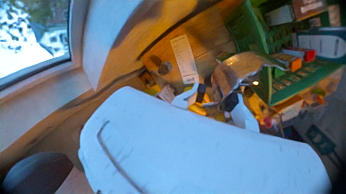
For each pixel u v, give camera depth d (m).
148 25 0.207
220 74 0.064
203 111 0.338
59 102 0.179
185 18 0.274
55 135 0.232
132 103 0.057
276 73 0.103
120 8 0.092
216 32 0.226
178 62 0.345
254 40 0.107
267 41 0.138
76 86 0.274
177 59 0.340
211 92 0.350
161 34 0.334
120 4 0.087
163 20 0.220
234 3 0.141
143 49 0.394
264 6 0.085
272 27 0.104
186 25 0.255
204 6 0.215
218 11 0.182
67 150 0.263
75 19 0.107
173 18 0.235
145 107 0.053
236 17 0.116
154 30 0.260
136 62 0.558
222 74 0.061
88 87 0.332
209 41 0.253
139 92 0.068
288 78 0.096
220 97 0.057
